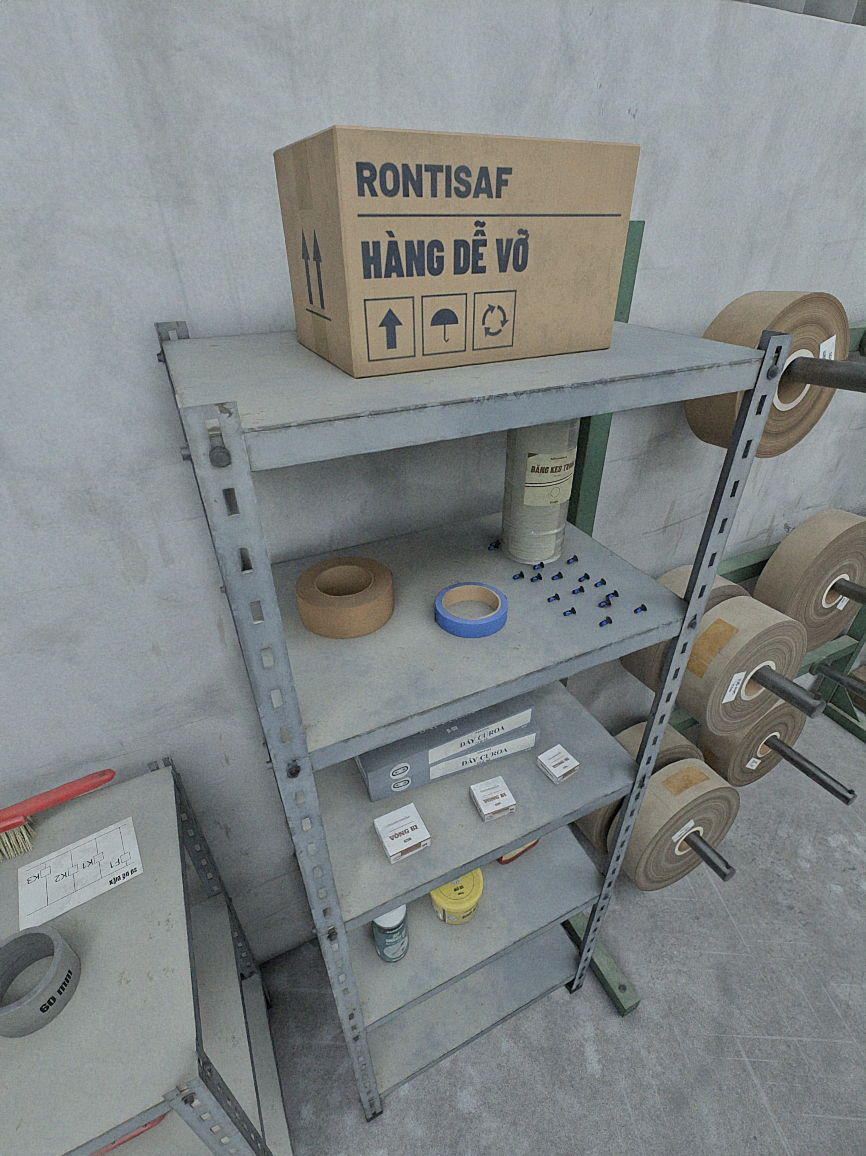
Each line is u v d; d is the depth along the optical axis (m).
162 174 0.613
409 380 0.495
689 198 0.913
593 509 1.074
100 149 0.581
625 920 1.590
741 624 1.055
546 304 0.547
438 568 0.868
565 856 1.236
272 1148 1.110
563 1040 1.358
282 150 0.518
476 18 0.667
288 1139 1.121
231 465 0.388
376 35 0.634
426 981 1.034
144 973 0.672
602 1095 1.272
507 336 0.545
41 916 0.727
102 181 0.594
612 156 0.504
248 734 1.072
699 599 0.748
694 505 1.328
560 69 0.734
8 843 0.789
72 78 0.548
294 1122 1.236
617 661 1.525
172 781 0.902
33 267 0.604
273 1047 1.254
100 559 0.788
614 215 0.533
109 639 0.853
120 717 0.930
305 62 0.618
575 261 0.539
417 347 0.509
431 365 0.524
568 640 0.718
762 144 0.922
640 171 0.853
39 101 0.546
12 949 0.654
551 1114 1.245
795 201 1.010
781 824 1.840
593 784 0.952
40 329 0.633
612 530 1.242
